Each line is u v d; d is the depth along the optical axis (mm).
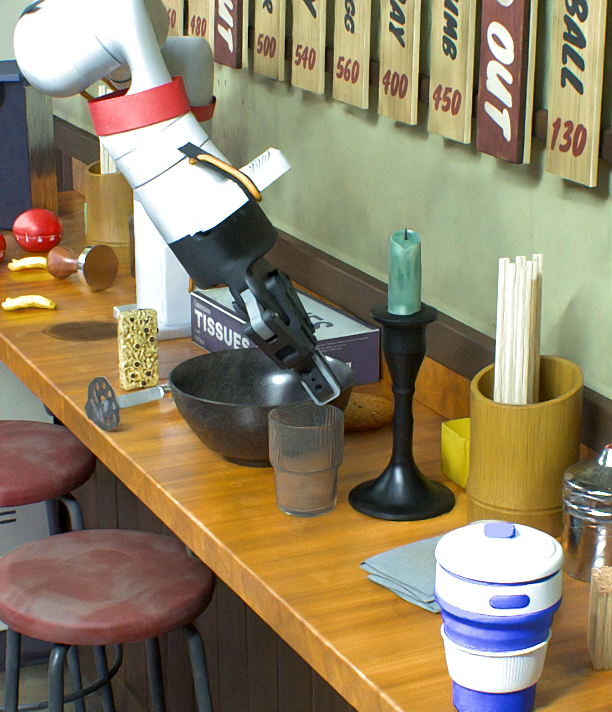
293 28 1958
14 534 3109
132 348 1865
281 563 1460
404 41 1733
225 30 2111
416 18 1710
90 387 1766
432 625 1350
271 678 2372
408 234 1520
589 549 1410
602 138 1474
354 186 1945
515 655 1178
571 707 1225
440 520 1545
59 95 1323
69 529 3166
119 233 2361
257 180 1302
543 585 1164
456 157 1734
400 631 1341
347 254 1985
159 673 2412
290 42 2003
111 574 2190
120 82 1910
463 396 1753
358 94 1835
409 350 1524
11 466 2543
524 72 1537
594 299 1550
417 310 1523
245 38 2089
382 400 1807
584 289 1562
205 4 2179
